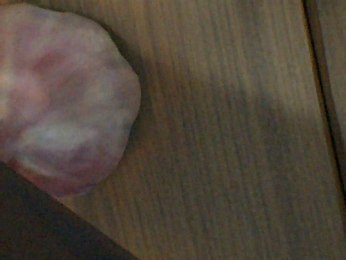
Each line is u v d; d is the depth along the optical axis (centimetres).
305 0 19.9
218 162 20.3
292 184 20.2
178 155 20.3
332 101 19.9
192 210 20.5
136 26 20.0
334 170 20.2
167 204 20.5
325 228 20.3
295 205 20.3
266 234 20.4
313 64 19.9
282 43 19.8
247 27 19.8
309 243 20.4
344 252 20.3
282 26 19.7
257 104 20.0
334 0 19.6
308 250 20.4
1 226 6.9
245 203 20.4
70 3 20.0
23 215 7.3
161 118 20.2
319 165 20.1
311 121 20.0
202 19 19.9
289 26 19.7
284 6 19.7
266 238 20.4
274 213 20.3
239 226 20.4
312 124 20.0
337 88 19.8
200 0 19.8
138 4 19.9
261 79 19.9
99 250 6.8
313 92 19.9
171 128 20.3
